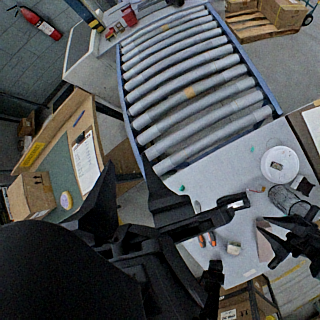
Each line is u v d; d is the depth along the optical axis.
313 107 0.558
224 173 0.473
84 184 0.324
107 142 1.019
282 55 1.535
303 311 1.362
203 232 0.089
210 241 0.418
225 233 0.456
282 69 1.516
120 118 0.634
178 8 0.456
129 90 0.419
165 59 0.442
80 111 0.330
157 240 0.056
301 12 1.199
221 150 0.476
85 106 0.341
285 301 1.322
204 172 0.458
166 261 0.058
